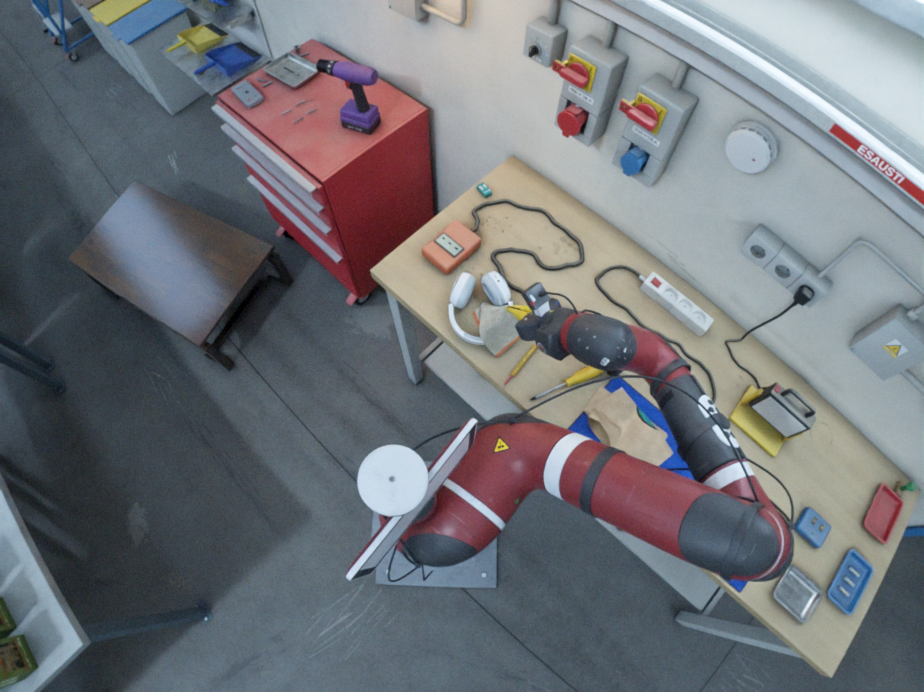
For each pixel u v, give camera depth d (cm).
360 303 227.3
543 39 102.4
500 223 140.1
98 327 224.6
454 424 207.9
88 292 233.0
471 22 121.1
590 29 98.0
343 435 205.4
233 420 207.0
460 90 146.0
